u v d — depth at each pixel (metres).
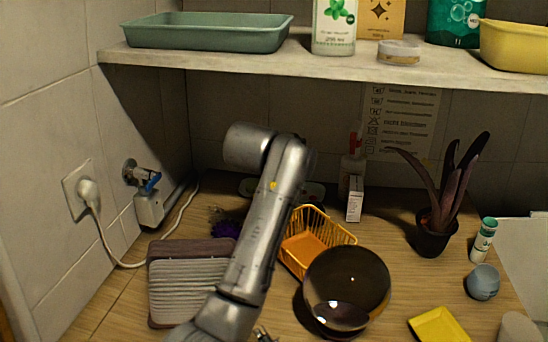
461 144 0.912
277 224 0.451
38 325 0.424
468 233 0.756
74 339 0.457
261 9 0.892
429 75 0.497
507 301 0.550
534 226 0.773
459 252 0.695
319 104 0.940
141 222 0.703
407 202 0.900
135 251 0.670
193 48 0.574
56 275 0.457
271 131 0.522
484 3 0.673
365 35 0.725
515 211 0.946
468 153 0.676
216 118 0.998
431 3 0.708
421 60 0.569
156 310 0.489
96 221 0.541
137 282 0.586
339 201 0.910
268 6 0.887
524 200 0.931
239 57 0.544
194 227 0.776
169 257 0.556
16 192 0.391
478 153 0.606
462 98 0.877
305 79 0.927
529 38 0.487
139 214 0.696
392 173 0.966
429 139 0.920
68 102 0.504
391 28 0.715
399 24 0.711
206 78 0.968
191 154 1.045
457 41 0.688
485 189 0.940
